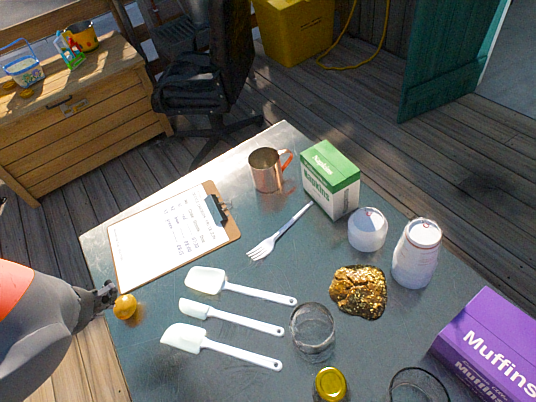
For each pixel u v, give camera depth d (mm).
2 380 330
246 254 833
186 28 2699
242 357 679
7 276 372
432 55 1949
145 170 2398
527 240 1628
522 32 2646
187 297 789
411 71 1969
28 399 1565
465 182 1889
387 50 2791
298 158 1004
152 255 873
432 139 2126
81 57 2305
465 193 1854
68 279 1937
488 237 1677
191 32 2643
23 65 2183
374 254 776
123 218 975
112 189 2337
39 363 359
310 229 847
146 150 2535
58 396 1550
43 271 2002
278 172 904
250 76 2863
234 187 976
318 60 2878
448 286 705
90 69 2173
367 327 682
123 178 2387
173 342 721
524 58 2453
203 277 799
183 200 972
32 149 2131
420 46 1871
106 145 2375
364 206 862
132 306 765
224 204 939
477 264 1597
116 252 898
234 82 1797
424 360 630
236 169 1019
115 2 2376
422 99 2166
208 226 900
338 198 792
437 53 1954
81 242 946
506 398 515
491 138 2056
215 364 687
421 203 1854
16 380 341
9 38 2265
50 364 376
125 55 2212
